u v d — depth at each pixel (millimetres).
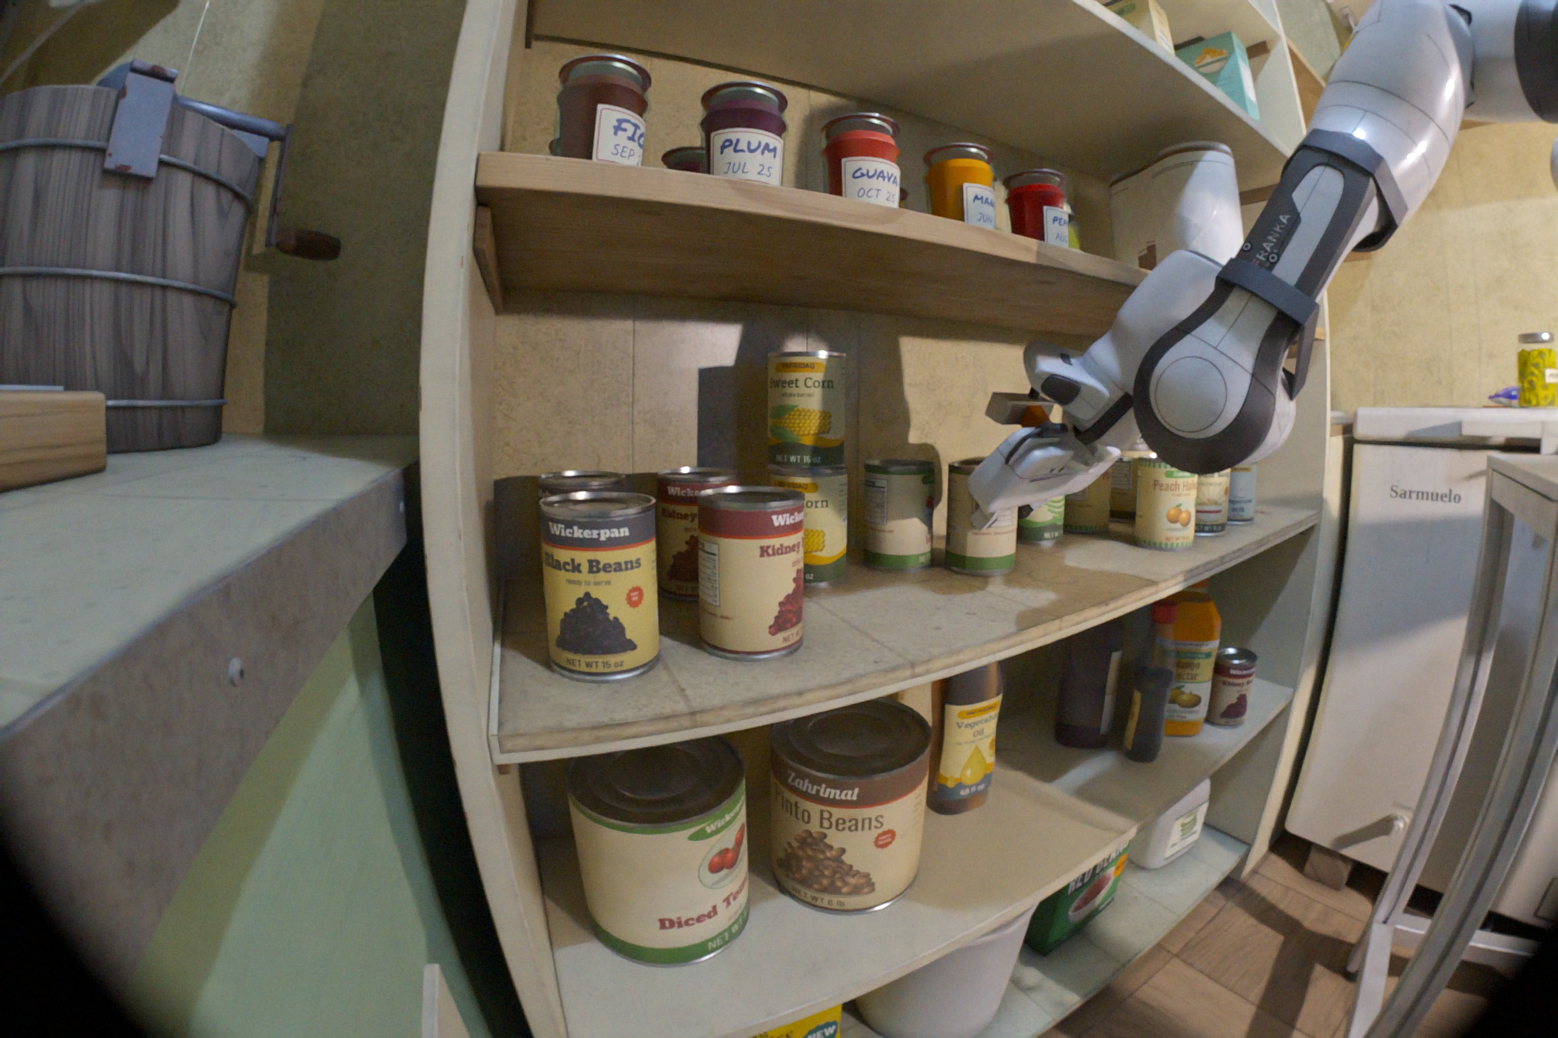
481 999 301
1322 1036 379
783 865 481
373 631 279
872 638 419
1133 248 775
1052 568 583
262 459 254
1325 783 726
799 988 359
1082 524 733
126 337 220
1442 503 628
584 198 288
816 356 541
